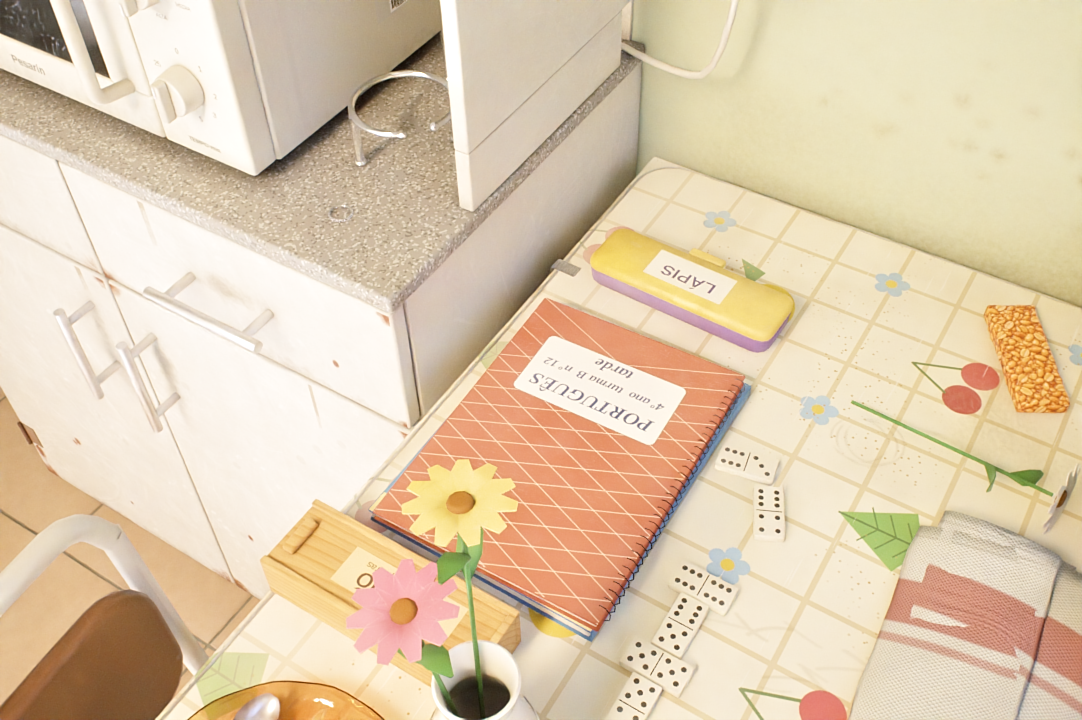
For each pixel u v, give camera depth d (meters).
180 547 1.612
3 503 1.823
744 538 0.852
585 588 0.800
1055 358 0.972
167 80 0.888
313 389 1.046
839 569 0.832
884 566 0.833
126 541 0.776
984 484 0.882
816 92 1.043
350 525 0.818
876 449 0.908
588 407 0.915
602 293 1.038
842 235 1.087
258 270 0.955
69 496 1.830
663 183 1.148
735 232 1.093
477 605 0.774
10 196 1.138
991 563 0.811
